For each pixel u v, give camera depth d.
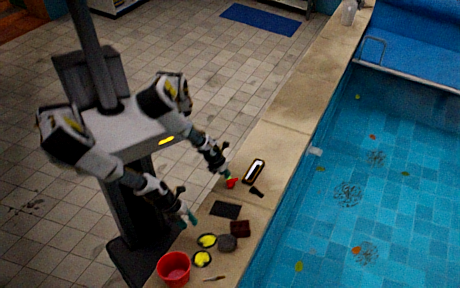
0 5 3.715
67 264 2.126
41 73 3.159
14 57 3.231
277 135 1.941
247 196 1.636
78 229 2.281
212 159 1.438
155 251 2.018
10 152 2.564
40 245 2.170
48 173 2.508
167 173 2.699
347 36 2.846
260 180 1.712
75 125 1.044
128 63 3.477
